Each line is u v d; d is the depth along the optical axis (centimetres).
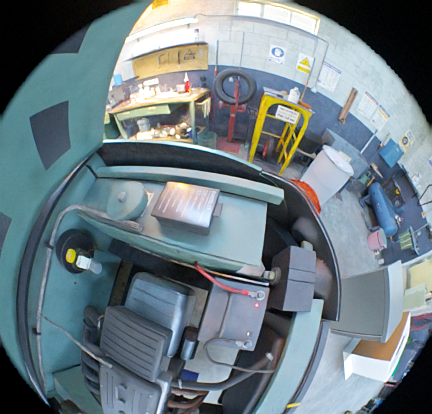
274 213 51.7
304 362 21.3
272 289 39.0
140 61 74.9
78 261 31.4
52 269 29.9
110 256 71.9
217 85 103.5
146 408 13.6
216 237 34.9
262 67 81.2
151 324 35.6
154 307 46.4
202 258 34.6
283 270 36.2
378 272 50.2
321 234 32.6
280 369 21.6
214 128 198.0
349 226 145.1
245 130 187.2
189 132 179.2
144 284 50.2
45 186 17.4
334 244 132.6
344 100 65.6
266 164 179.9
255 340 29.3
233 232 35.4
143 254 67.8
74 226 42.5
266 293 35.0
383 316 30.8
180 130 183.6
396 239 90.0
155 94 118.8
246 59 75.5
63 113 9.6
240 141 203.8
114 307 34.4
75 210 41.6
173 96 108.9
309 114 78.4
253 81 88.9
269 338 34.3
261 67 81.6
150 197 40.8
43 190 17.2
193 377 39.0
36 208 16.5
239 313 33.0
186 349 40.7
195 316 103.1
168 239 34.9
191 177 38.7
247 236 34.9
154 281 52.0
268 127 168.5
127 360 24.3
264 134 182.9
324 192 116.9
